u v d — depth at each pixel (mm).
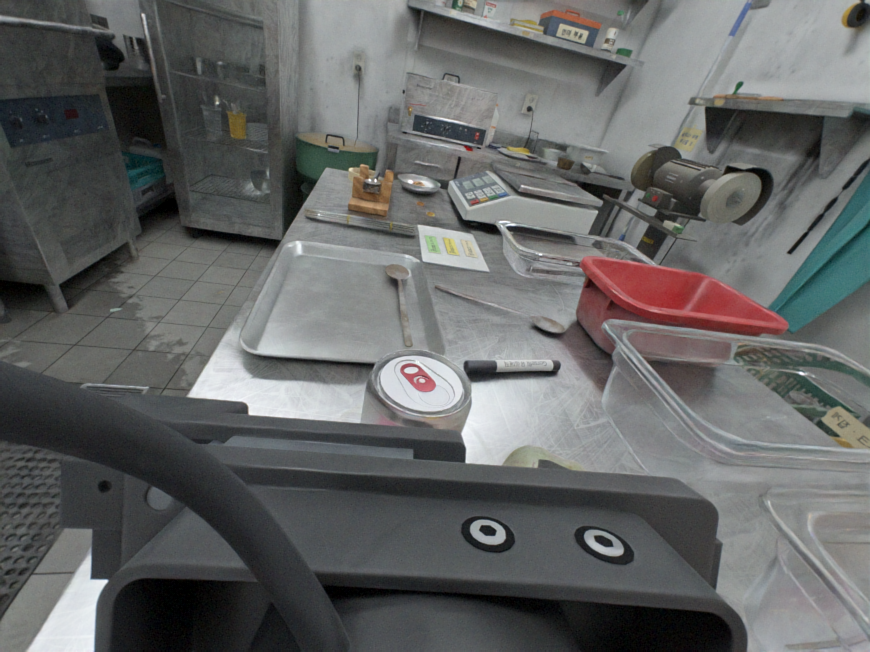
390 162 2158
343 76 2413
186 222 2248
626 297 464
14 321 1488
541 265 785
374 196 876
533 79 2518
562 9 2321
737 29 1767
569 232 955
